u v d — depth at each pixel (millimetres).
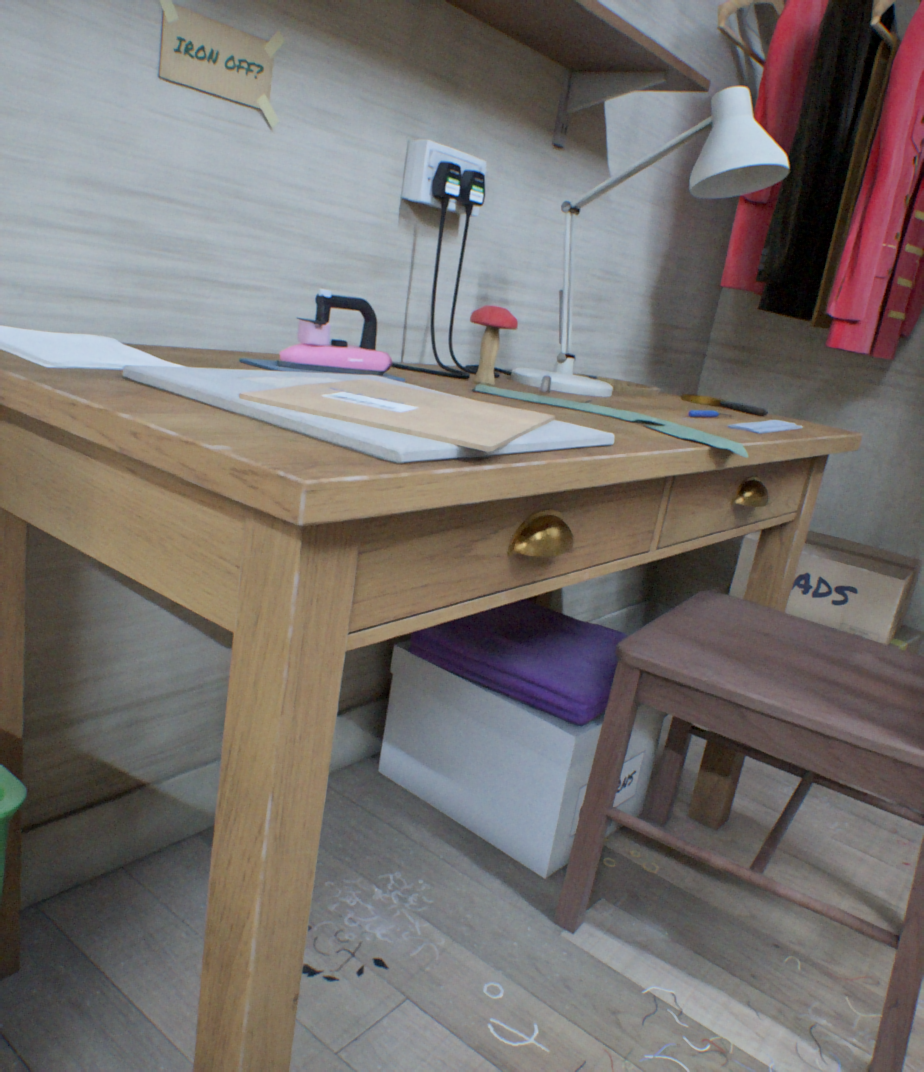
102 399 689
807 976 1333
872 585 1895
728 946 1371
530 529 834
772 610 1513
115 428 655
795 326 2271
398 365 1337
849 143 1850
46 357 818
